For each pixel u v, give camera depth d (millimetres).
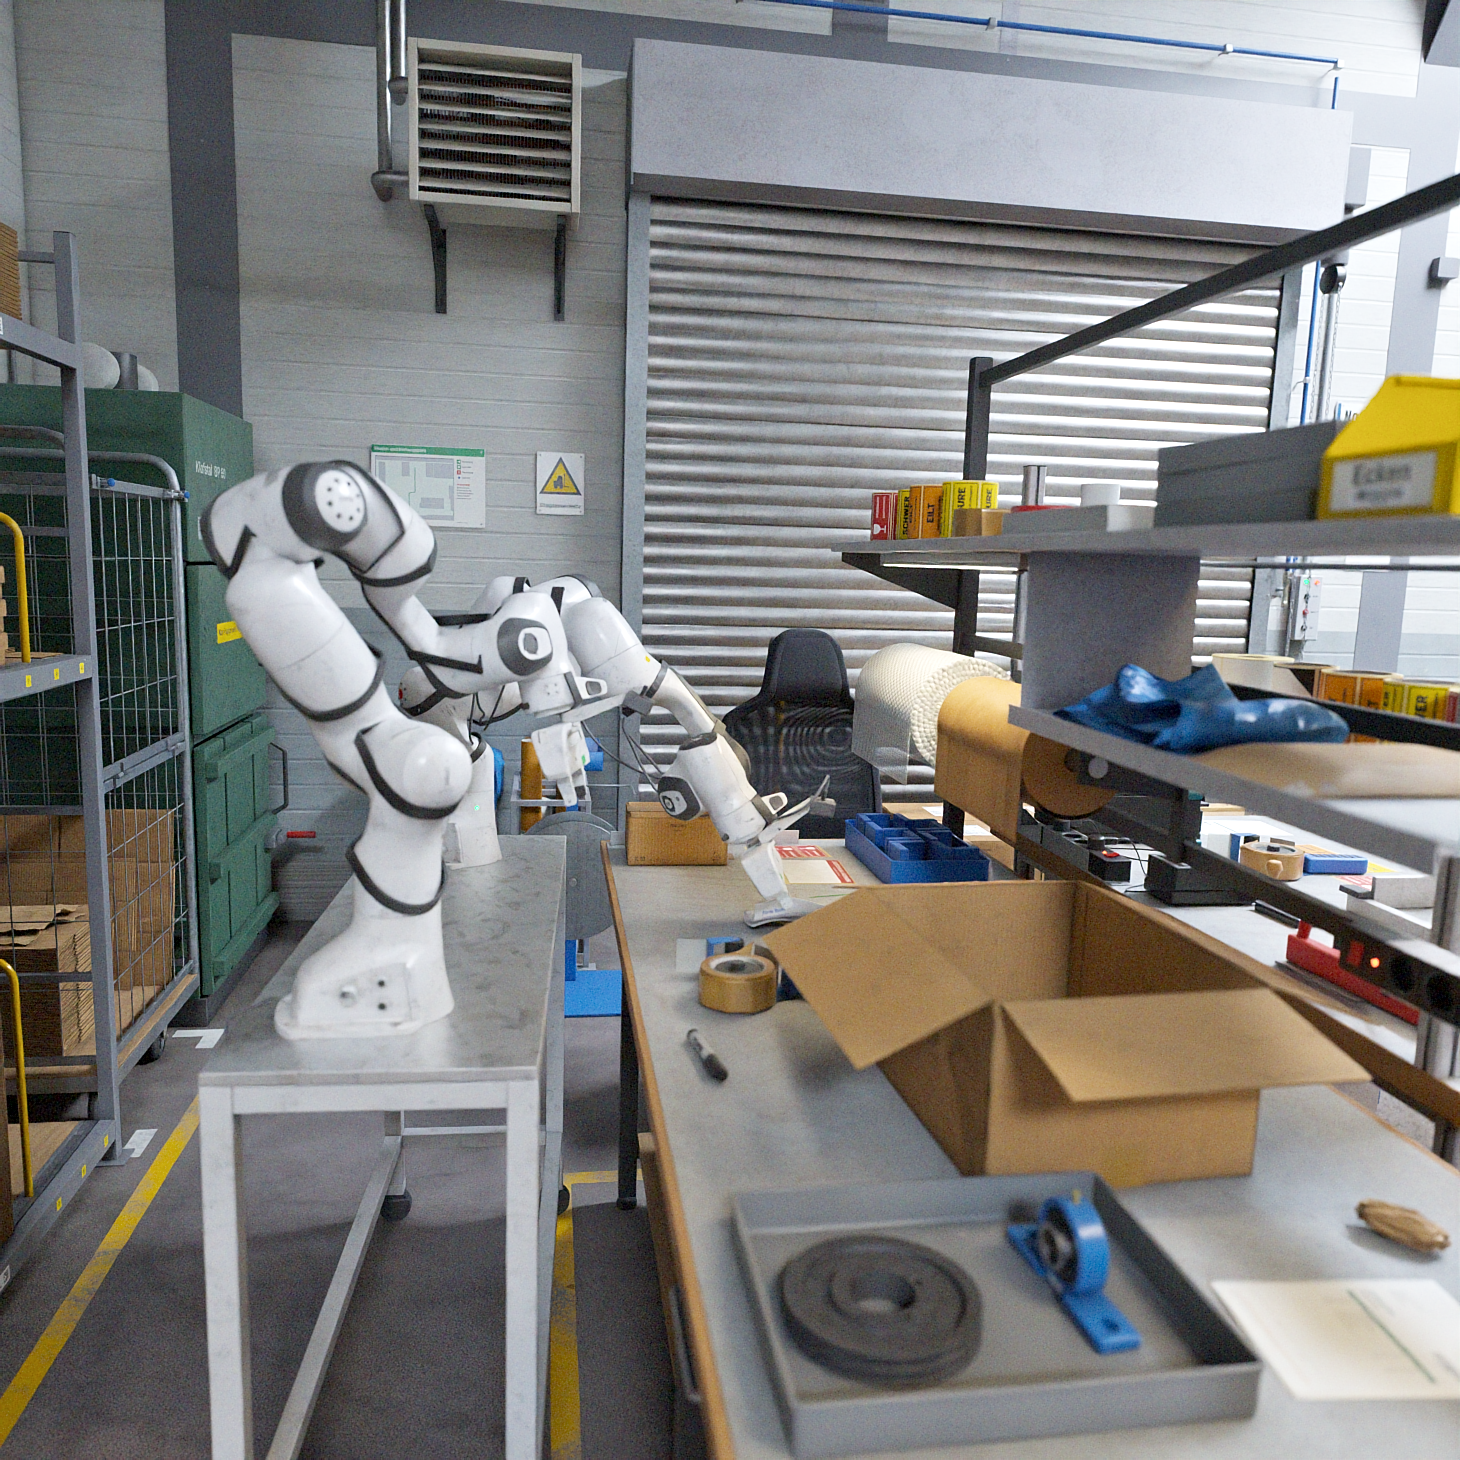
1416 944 1211
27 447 3277
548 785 4723
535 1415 1447
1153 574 1604
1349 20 4762
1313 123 4474
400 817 1427
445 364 4417
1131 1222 1063
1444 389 978
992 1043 1136
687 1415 1492
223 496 1376
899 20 4487
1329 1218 1152
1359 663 5208
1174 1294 990
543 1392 1781
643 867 2377
